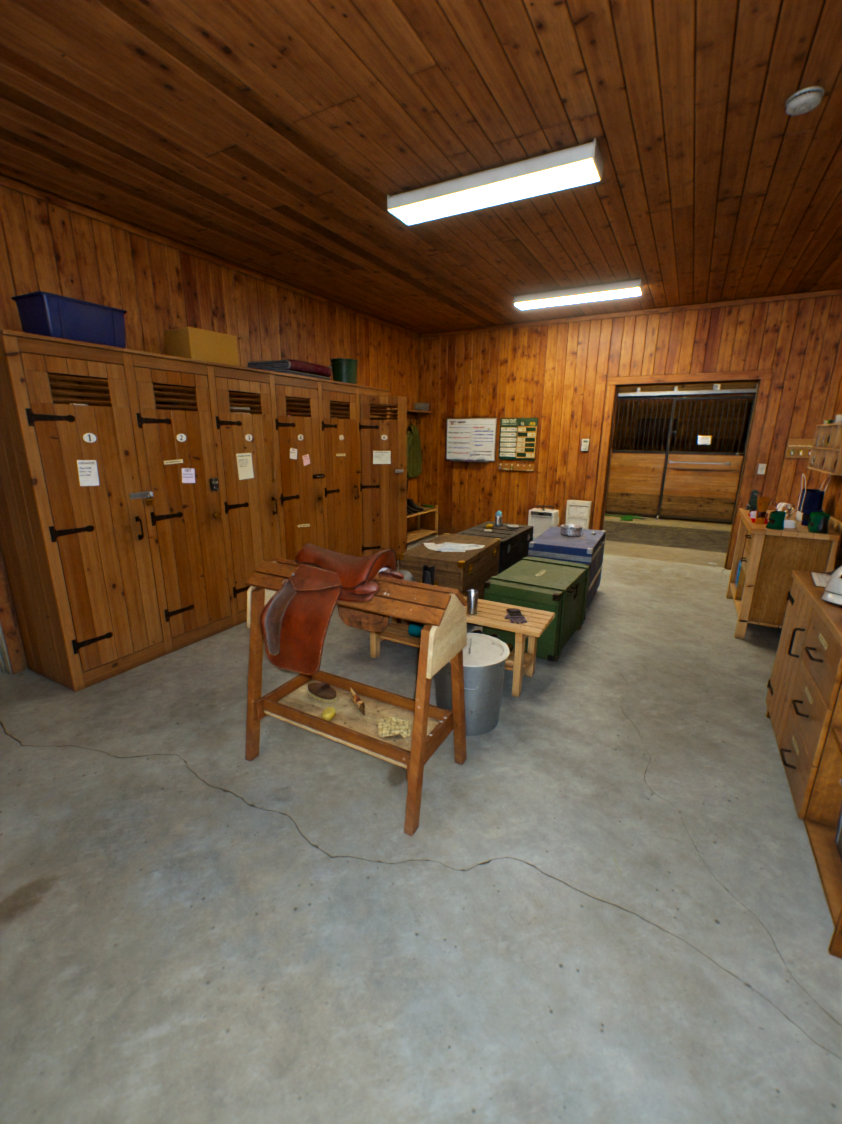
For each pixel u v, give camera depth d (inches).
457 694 83.84
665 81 77.39
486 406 262.70
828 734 68.75
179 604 135.14
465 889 65.34
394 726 84.36
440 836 73.93
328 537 189.04
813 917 61.89
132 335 136.74
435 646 70.02
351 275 173.30
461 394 268.11
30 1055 47.60
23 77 77.61
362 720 87.47
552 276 172.69
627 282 175.92
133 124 89.28
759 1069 46.97
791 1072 46.77
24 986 53.51
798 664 85.36
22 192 110.77
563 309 217.71
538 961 56.46
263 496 156.83
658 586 197.96
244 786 84.07
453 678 82.92
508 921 61.08
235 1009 51.53
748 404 429.74
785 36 68.54
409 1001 52.38
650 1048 48.52
